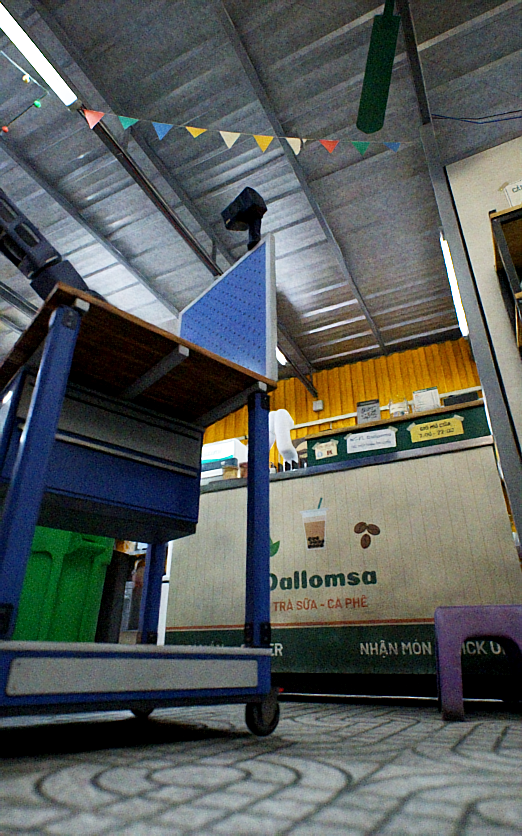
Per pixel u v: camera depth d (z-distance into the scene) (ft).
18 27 6.905
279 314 14.494
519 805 1.637
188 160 10.019
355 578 6.170
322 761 2.365
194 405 4.737
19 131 9.582
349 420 15.659
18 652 2.391
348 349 16.043
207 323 5.798
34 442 2.824
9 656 2.361
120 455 4.220
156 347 3.870
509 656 4.887
